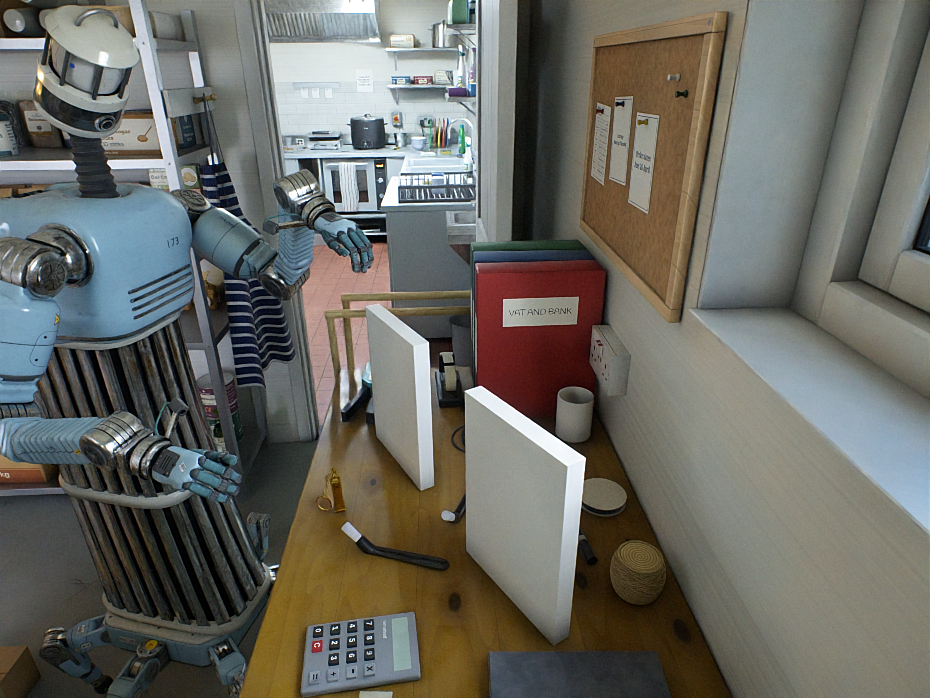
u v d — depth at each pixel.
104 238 1.101
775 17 0.666
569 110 1.550
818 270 0.759
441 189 3.647
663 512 0.965
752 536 0.687
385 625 0.821
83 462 0.903
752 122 0.713
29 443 0.939
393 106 6.055
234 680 1.476
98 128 1.098
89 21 1.005
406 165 4.818
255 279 2.326
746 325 0.763
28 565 2.135
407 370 1.022
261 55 2.136
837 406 0.581
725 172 0.737
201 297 2.065
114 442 0.859
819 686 0.571
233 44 2.115
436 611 0.856
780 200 0.755
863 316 0.681
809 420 0.559
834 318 0.731
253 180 2.316
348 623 0.820
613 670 0.748
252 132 2.229
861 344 0.685
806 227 0.772
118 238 1.125
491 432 0.801
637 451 1.085
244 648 1.820
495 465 0.814
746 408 0.692
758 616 0.679
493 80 1.677
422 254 3.544
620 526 1.011
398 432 1.135
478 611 0.855
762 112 0.709
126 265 1.148
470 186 3.446
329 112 6.048
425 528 1.010
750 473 0.688
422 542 0.980
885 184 0.687
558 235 1.736
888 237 0.684
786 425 0.613
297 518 1.035
